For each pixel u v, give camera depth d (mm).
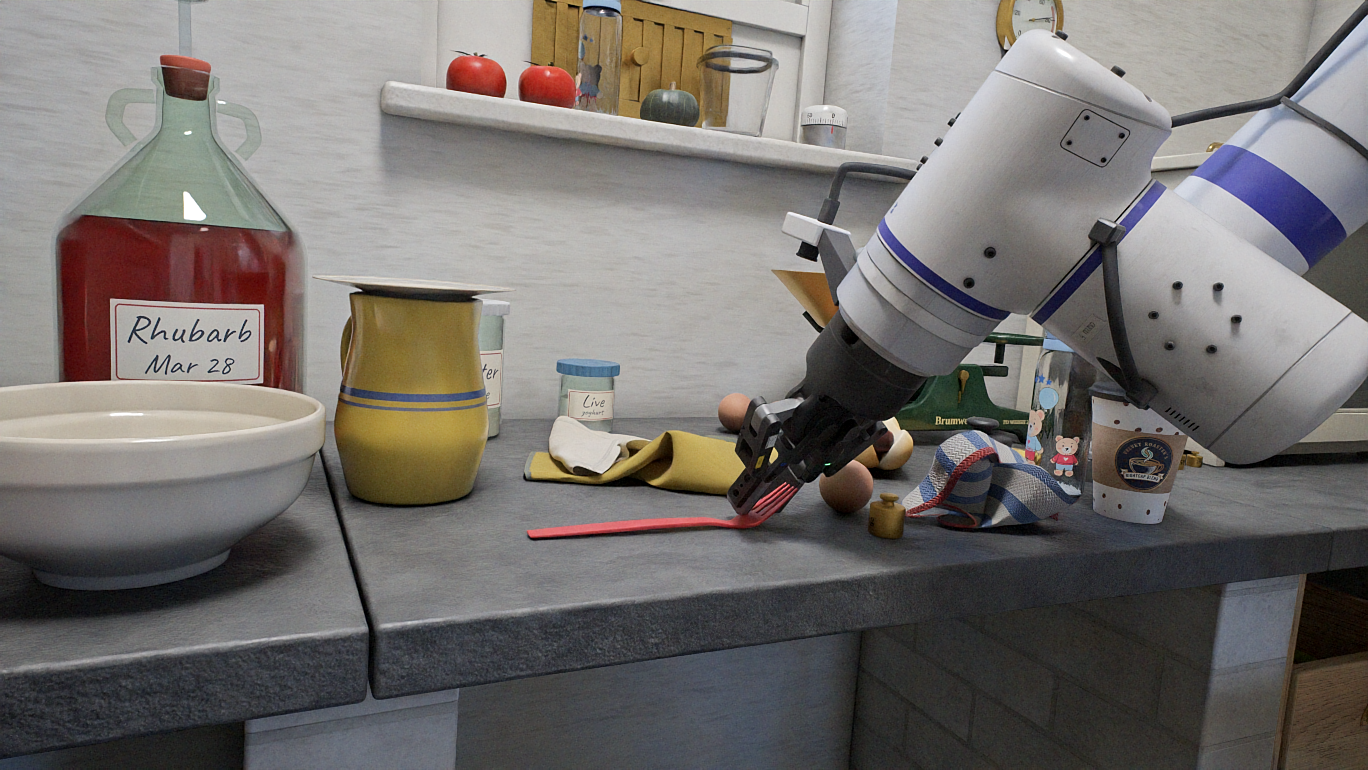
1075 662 955
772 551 595
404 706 499
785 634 544
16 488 402
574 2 1132
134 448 411
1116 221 493
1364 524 805
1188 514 790
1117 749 911
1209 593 824
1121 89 459
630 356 1071
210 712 409
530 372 1020
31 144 795
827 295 961
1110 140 468
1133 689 894
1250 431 468
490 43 1103
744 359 1140
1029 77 477
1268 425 461
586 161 1011
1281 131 573
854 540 634
